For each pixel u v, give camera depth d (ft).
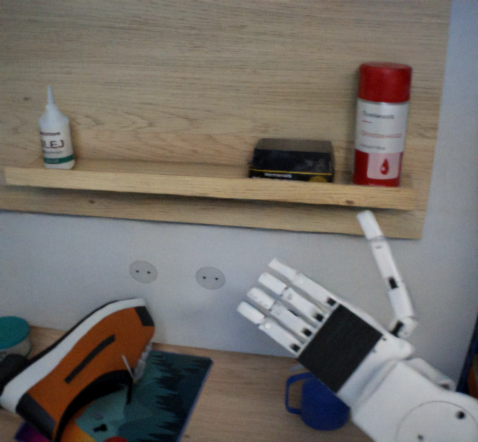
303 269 3.046
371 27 2.298
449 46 2.369
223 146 2.680
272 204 2.777
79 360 2.850
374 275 2.985
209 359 3.312
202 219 2.889
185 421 2.827
